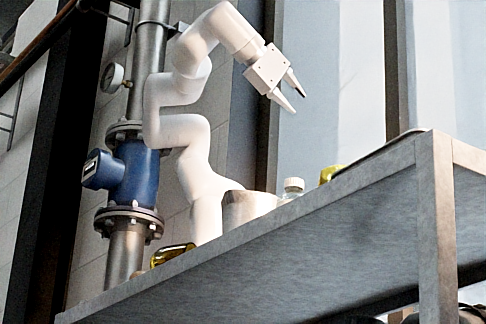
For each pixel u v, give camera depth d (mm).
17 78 4180
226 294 1858
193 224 2220
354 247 1597
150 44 3046
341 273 1714
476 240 1540
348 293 1810
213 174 2338
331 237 1564
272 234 1493
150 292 1876
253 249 1633
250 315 1971
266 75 2118
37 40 4061
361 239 1564
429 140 1234
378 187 1382
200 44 2132
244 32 2104
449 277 1153
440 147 1231
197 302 1915
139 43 3059
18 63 4242
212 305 1926
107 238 2835
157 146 2410
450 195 1208
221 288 1827
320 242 1586
